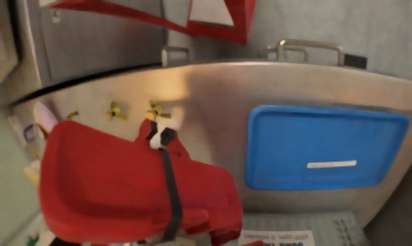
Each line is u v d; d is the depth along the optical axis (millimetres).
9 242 292
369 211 219
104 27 433
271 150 198
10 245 283
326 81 148
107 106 228
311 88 156
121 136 250
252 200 253
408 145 144
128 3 518
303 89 159
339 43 757
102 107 231
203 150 224
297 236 202
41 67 245
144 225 69
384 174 157
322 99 158
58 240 75
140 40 658
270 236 213
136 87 201
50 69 274
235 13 224
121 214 68
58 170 54
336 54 795
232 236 143
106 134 97
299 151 190
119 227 59
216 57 989
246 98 179
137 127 232
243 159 217
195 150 227
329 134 170
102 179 76
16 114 388
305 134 178
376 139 155
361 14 615
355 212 226
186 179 134
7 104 372
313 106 165
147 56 735
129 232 61
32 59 224
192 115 203
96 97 225
